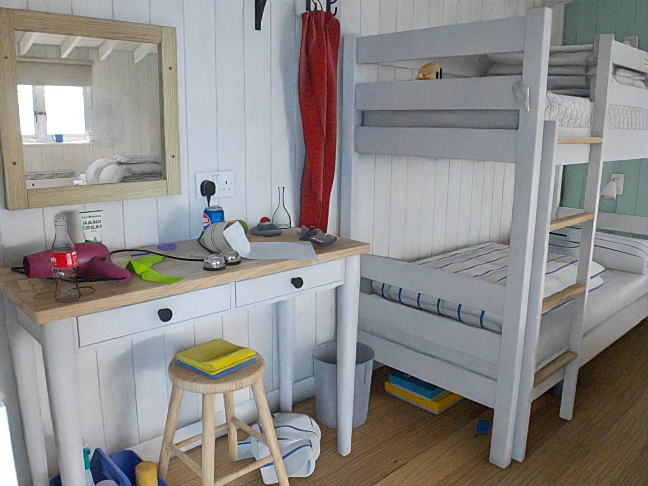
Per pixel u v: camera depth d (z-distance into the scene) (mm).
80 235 1536
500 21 1621
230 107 1809
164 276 1334
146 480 1427
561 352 2014
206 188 1753
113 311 1228
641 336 2976
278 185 2002
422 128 1883
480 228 3030
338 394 1853
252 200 1931
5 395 1458
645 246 2856
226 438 1978
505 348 1746
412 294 2111
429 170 2619
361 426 2072
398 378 2252
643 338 2947
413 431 2040
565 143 1651
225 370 1498
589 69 2224
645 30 3023
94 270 1295
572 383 2045
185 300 1354
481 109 1722
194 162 1750
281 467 1616
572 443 1954
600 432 2023
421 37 1834
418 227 2629
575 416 2141
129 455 1689
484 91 1693
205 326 1879
